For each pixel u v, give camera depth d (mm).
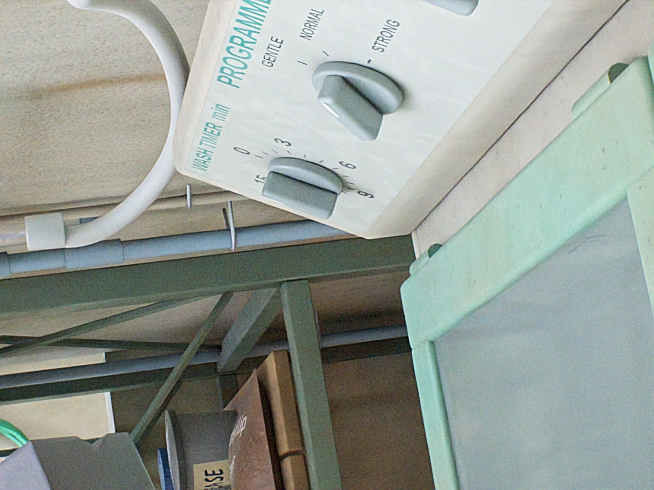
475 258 874
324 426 1662
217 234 1582
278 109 880
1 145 1297
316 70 800
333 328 2466
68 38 1083
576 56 736
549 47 711
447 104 796
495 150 873
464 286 901
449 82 769
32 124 1256
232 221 1579
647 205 632
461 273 904
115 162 1399
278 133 916
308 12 745
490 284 853
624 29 677
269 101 872
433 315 974
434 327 976
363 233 1048
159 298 1693
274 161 956
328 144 907
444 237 993
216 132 950
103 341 2077
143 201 1134
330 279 1740
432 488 2411
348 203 997
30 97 1191
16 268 1544
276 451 1746
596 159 681
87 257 1553
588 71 724
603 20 685
